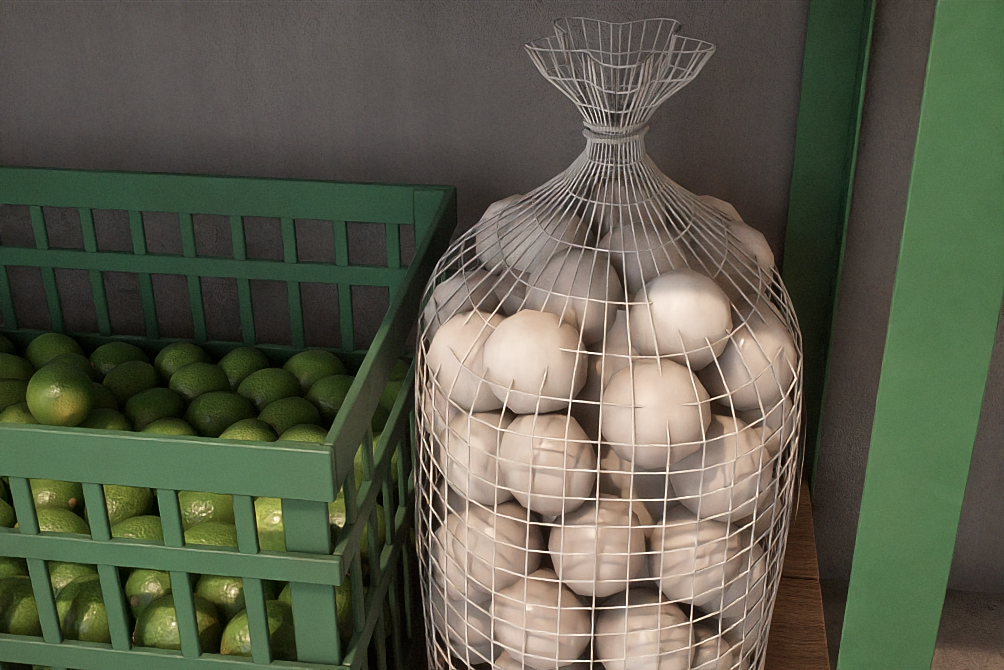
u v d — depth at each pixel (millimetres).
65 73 967
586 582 621
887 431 492
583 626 645
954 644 1007
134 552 607
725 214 735
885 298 955
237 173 985
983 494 1020
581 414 665
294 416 822
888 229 930
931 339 471
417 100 936
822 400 955
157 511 788
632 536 622
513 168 950
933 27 421
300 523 592
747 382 631
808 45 871
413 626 790
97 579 673
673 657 639
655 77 658
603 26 892
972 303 463
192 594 617
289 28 925
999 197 443
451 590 690
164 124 974
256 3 920
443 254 731
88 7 940
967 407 482
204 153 981
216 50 941
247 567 601
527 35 903
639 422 583
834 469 1029
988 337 468
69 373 787
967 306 463
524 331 601
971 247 453
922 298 465
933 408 484
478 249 743
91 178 874
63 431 581
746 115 906
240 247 883
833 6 857
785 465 646
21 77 974
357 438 611
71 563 686
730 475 619
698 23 882
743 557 672
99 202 881
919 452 494
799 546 923
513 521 646
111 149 991
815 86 883
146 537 709
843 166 906
